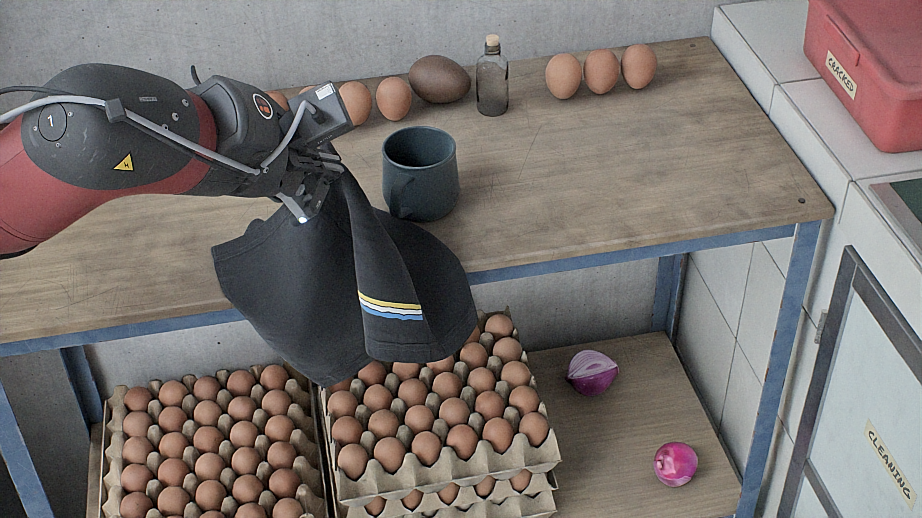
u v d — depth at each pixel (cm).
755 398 165.4
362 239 113.2
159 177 85.9
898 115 126.1
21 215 85.0
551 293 184.7
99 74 82.0
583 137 140.3
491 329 170.1
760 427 152.7
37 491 132.5
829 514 143.0
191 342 175.7
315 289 116.9
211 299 119.4
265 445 161.6
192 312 119.4
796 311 139.7
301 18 145.5
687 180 133.4
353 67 151.5
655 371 184.9
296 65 149.6
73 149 80.6
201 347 176.8
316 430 166.6
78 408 173.0
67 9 138.5
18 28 138.8
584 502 165.6
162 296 119.9
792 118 137.8
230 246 122.2
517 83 149.7
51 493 190.1
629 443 173.7
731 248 166.0
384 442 152.9
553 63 142.5
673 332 196.4
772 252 152.2
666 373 184.5
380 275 114.0
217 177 92.0
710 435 174.6
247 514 151.2
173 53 145.0
